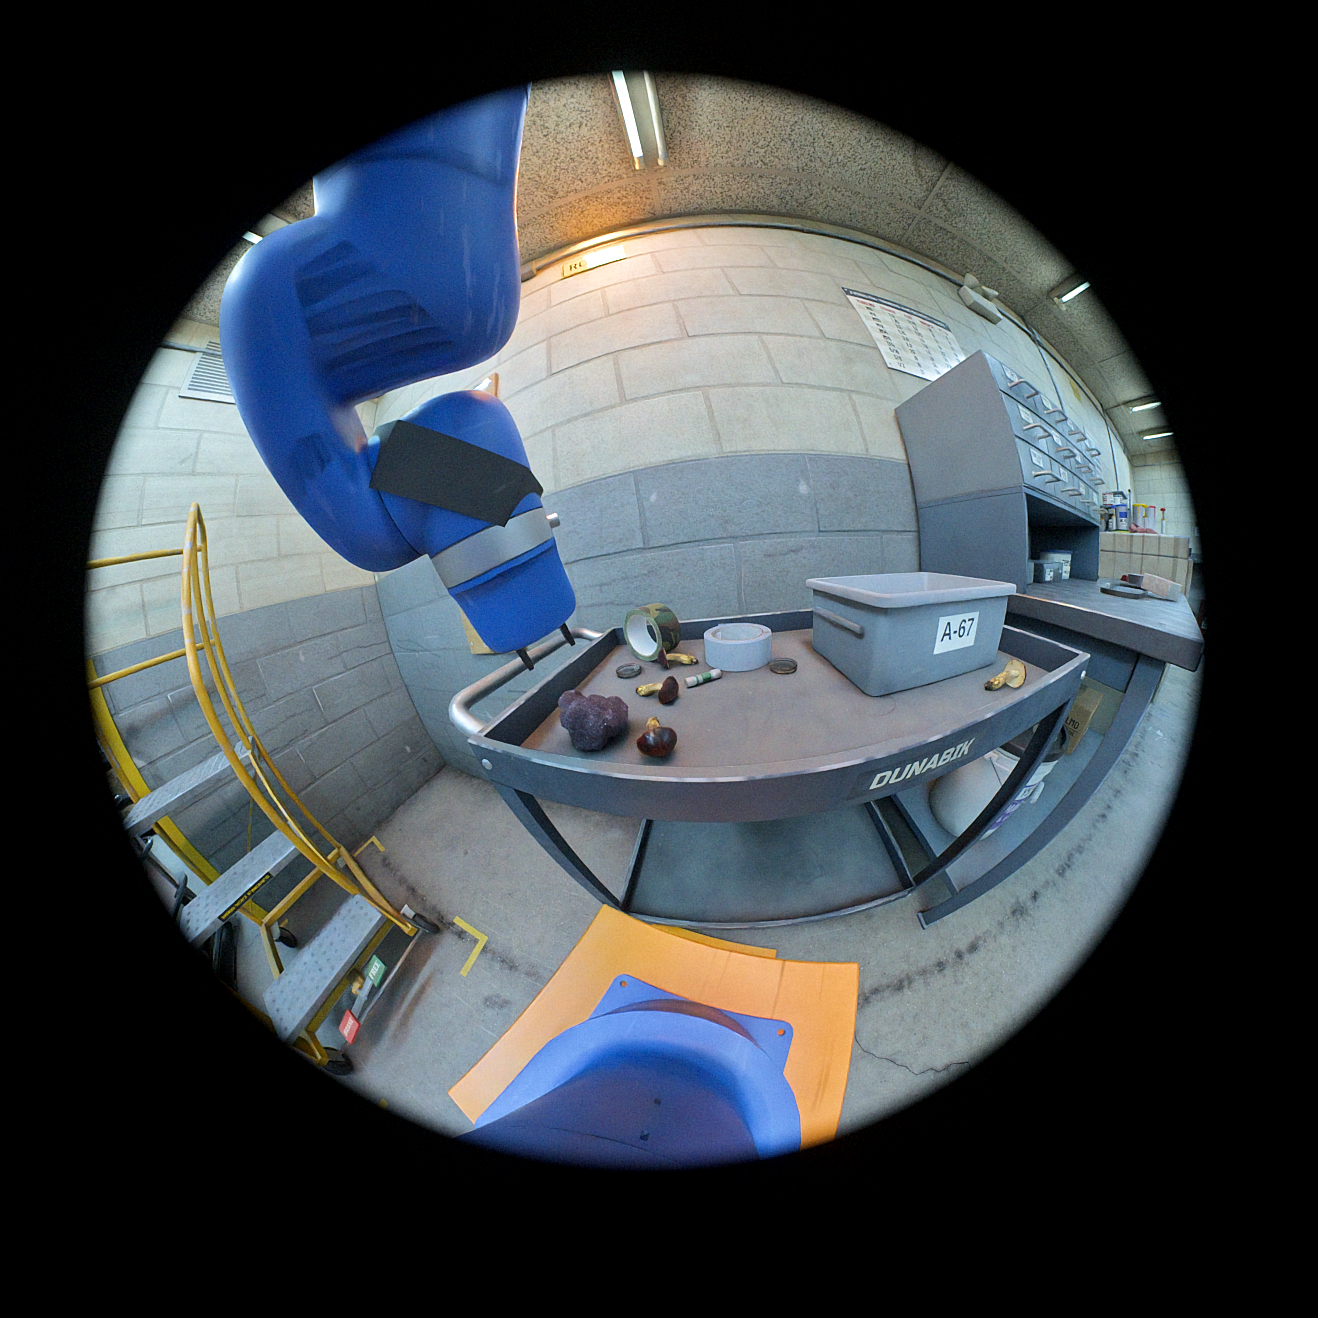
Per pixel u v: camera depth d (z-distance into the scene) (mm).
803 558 460
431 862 444
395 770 730
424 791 816
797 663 308
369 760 609
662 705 275
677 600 541
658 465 470
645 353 383
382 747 704
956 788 216
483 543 93
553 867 551
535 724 250
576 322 364
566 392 446
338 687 553
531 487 106
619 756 197
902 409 248
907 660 164
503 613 122
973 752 65
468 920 277
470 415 67
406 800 718
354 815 411
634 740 218
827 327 241
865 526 402
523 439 501
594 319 357
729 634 405
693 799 121
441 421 60
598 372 417
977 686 113
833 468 386
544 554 127
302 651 400
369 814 486
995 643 115
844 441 358
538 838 200
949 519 247
